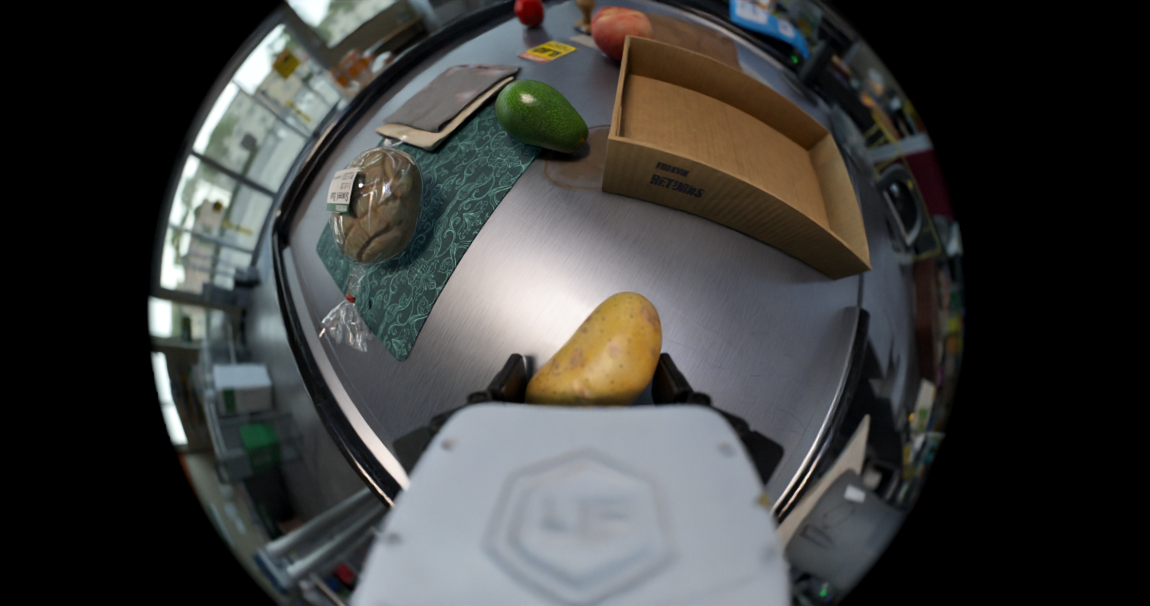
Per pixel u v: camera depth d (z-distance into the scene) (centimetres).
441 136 18.4
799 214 10.0
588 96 19.0
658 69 16.5
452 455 5.4
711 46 16.3
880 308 11.2
